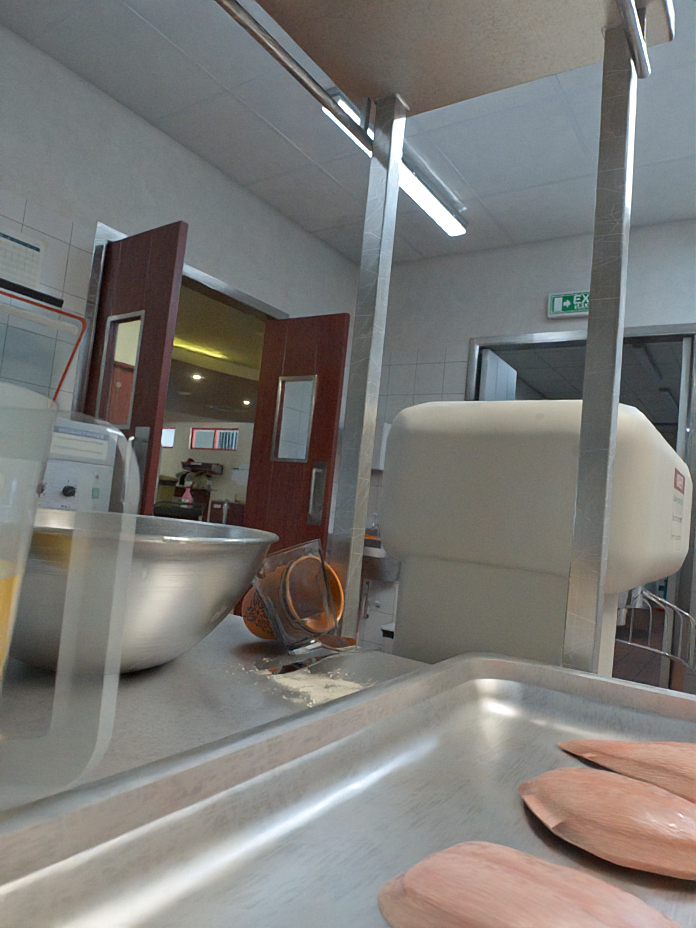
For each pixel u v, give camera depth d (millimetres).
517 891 195
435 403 706
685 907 232
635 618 7651
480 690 459
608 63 524
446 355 3827
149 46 2263
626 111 511
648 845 254
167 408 11797
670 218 3134
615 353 497
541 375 6770
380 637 3873
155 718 382
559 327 3449
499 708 456
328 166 2996
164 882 212
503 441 628
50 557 376
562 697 445
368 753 332
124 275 2534
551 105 2379
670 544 721
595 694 435
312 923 206
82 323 2219
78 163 2491
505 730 423
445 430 669
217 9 2055
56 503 1909
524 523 607
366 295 642
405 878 209
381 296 644
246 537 591
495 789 327
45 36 2247
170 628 431
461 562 651
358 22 553
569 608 496
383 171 647
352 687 494
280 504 3389
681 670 2926
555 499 593
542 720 443
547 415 613
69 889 187
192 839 228
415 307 3989
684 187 2836
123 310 2508
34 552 374
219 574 438
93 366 2595
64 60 2376
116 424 2441
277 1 537
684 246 3124
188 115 2680
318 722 300
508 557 618
